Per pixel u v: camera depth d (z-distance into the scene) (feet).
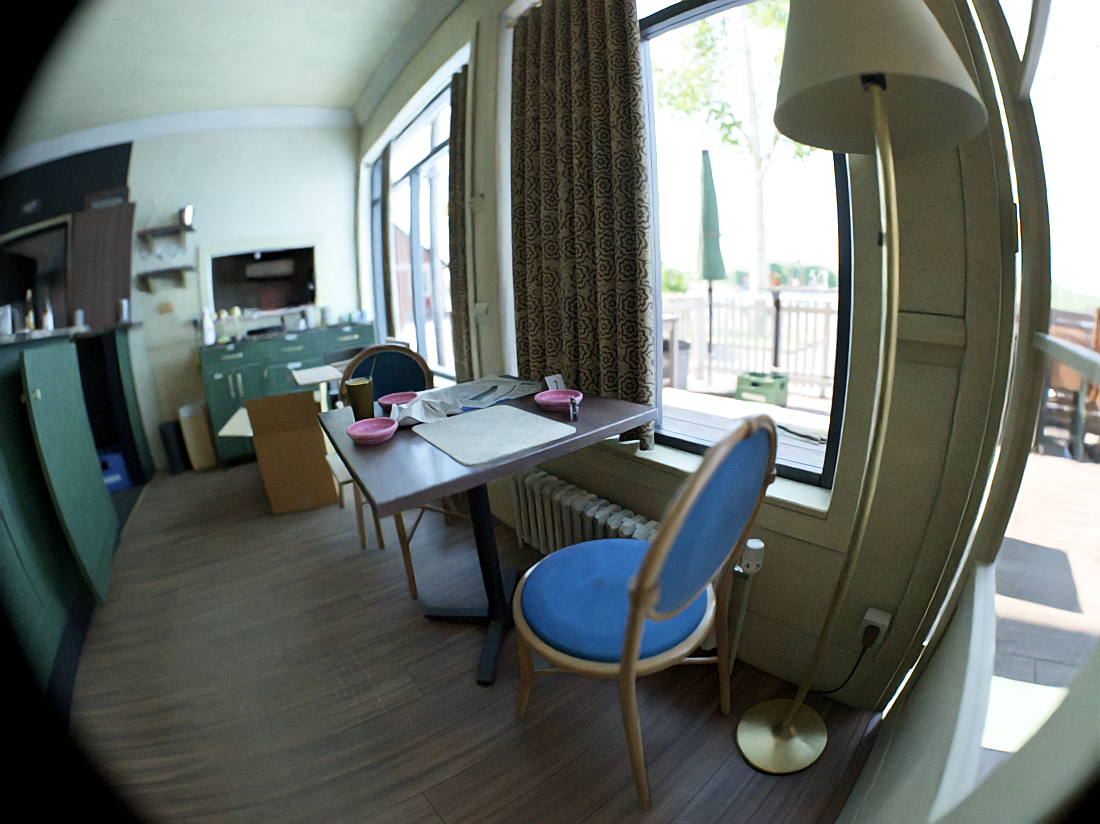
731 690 2.958
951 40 1.342
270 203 8.208
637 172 3.421
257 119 7.182
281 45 4.977
